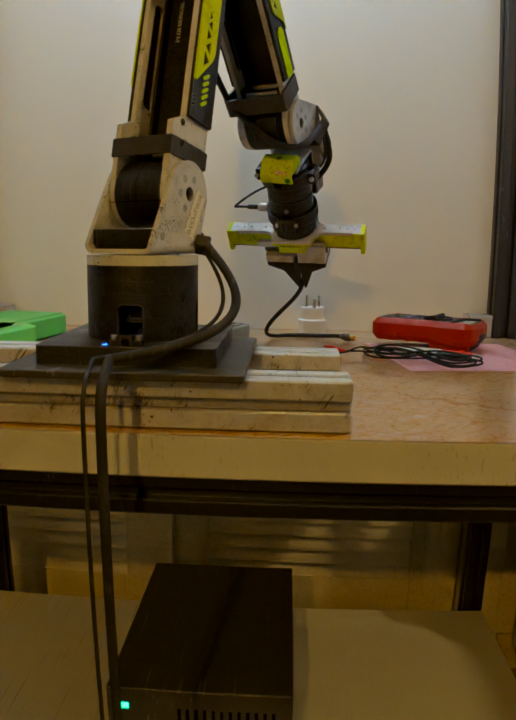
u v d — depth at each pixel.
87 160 1.019
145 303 0.500
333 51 0.972
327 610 1.095
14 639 0.979
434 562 1.311
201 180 0.546
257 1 0.618
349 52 0.971
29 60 0.992
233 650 0.783
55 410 0.485
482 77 0.968
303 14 0.962
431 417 0.531
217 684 0.718
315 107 0.756
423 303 1.040
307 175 0.761
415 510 0.486
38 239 1.047
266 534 1.329
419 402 0.581
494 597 1.236
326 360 0.588
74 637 0.995
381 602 1.337
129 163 0.545
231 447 0.472
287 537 1.338
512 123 0.942
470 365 0.721
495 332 1.004
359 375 0.698
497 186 0.986
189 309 0.526
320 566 1.344
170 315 0.511
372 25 0.961
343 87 0.982
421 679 0.908
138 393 0.480
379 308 1.045
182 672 0.737
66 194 1.031
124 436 0.474
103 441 0.413
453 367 0.723
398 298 1.040
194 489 0.491
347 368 0.736
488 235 1.015
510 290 0.992
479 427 0.503
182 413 0.481
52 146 1.017
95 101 1.001
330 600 1.344
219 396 0.477
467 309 1.039
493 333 1.005
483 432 0.489
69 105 1.003
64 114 1.006
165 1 0.562
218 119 0.999
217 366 0.491
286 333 0.969
